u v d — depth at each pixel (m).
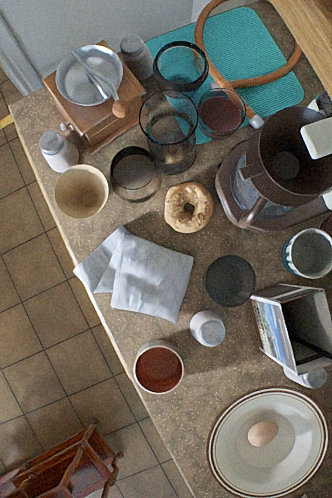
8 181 1.682
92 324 1.659
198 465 0.772
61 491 1.033
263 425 0.736
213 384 0.778
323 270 0.703
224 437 0.743
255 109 0.794
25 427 1.642
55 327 1.659
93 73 0.611
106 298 0.785
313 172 0.580
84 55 0.662
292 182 0.592
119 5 1.196
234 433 0.756
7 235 1.674
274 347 0.642
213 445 0.739
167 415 0.776
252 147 0.597
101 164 0.795
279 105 0.795
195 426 0.775
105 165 0.795
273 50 0.800
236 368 0.779
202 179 0.793
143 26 1.379
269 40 0.800
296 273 0.720
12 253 1.671
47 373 1.651
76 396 1.648
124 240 0.754
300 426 0.756
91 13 1.176
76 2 1.090
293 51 0.804
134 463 1.635
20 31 1.100
